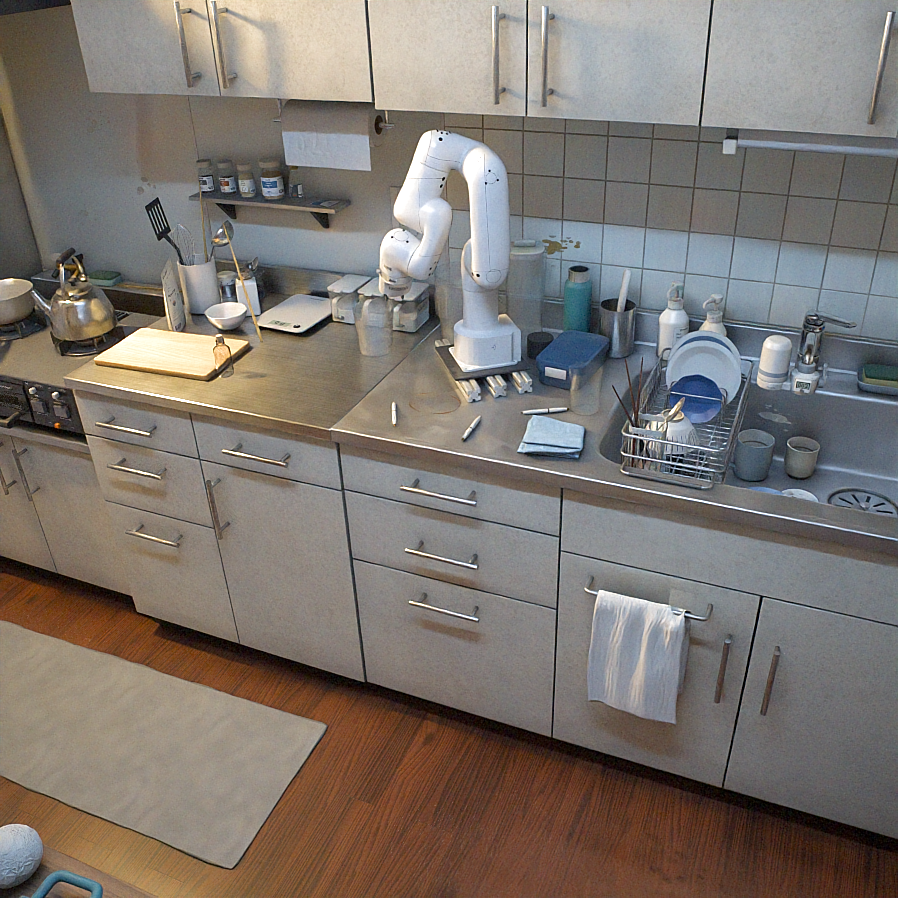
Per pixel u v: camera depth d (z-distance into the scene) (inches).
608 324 81.59
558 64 63.35
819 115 58.32
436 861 76.47
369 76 69.36
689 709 74.63
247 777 84.47
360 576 82.63
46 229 110.62
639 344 85.63
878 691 66.13
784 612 65.97
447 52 66.07
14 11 74.05
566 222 83.30
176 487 86.59
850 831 77.24
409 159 86.48
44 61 97.84
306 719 90.46
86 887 36.49
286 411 76.68
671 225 79.52
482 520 73.38
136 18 74.92
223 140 93.79
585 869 75.30
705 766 77.24
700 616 67.06
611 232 82.06
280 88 72.91
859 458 77.74
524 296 88.68
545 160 81.11
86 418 86.85
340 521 79.78
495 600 77.24
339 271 96.30
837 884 73.07
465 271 76.11
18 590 109.56
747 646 68.91
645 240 81.22
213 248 92.82
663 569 68.43
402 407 76.55
